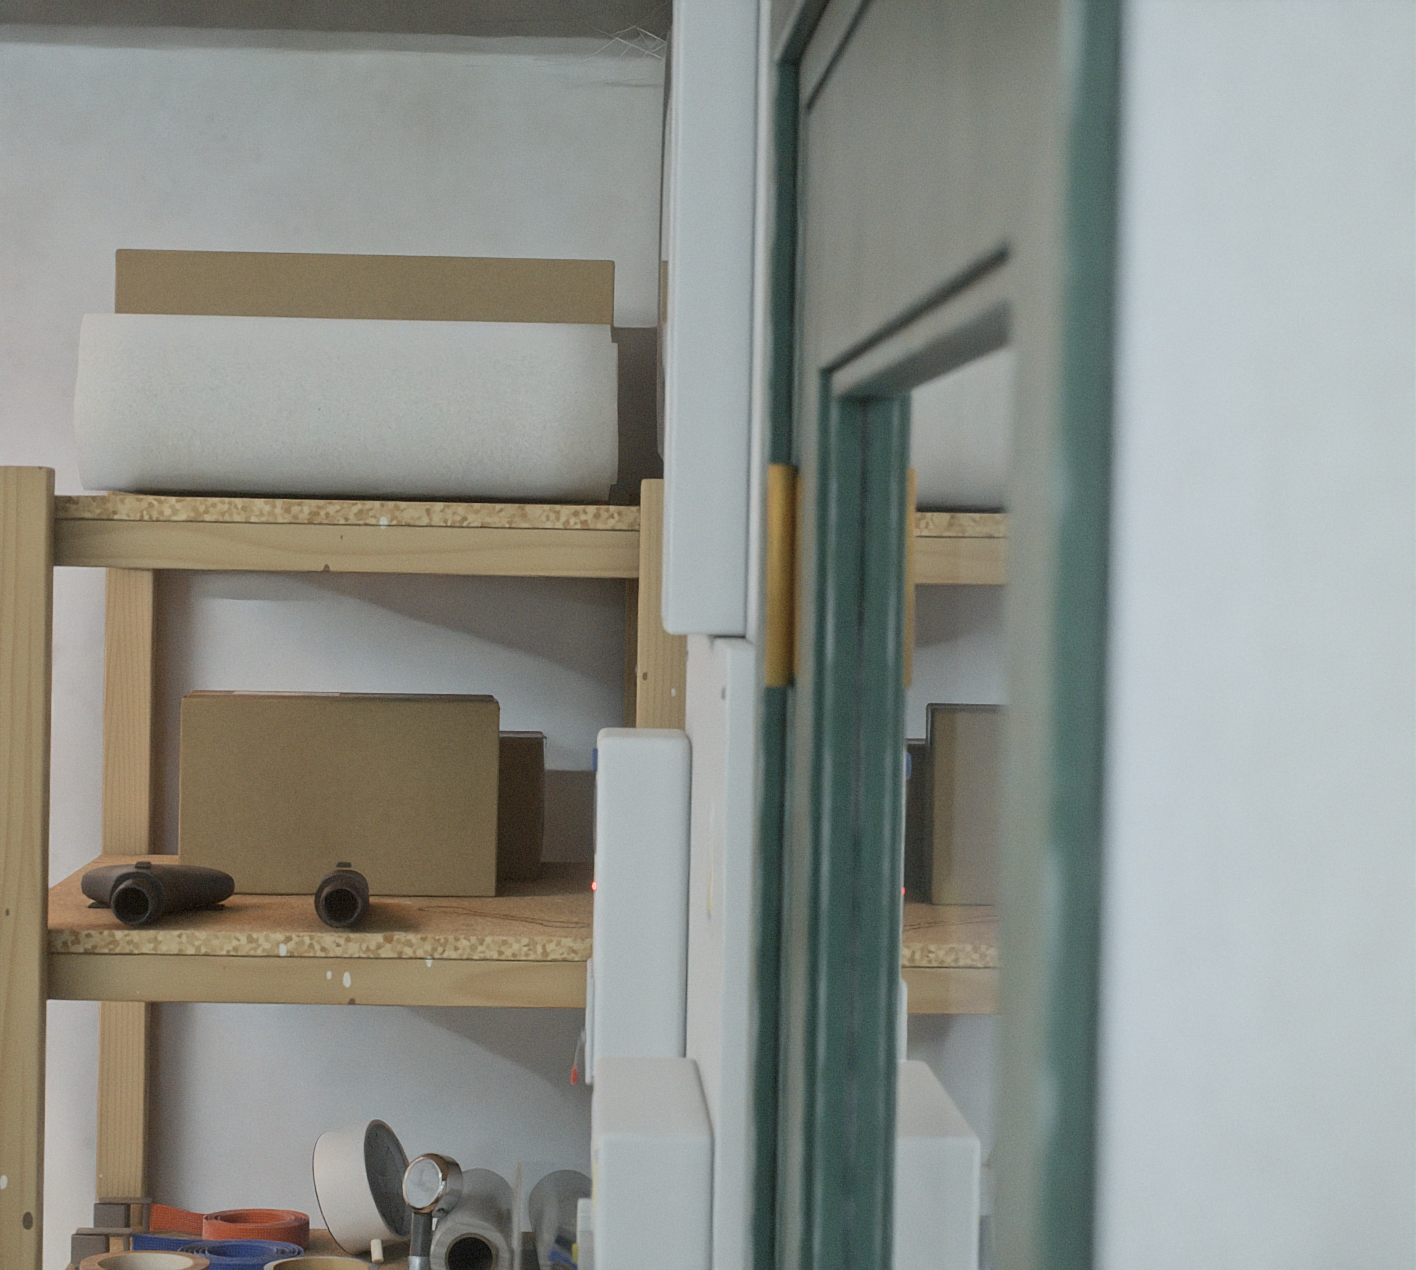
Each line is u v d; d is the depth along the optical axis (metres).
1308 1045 0.483
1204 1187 0.559
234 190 3.333
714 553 2.046
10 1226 2.631
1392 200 0.443
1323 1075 0.473
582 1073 3.364
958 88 0.977
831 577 1.516
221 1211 3.238
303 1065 3.356
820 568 1.527
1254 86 0.535
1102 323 0.657
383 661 3.349
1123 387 0.657
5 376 3.331
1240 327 0.543
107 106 3.327
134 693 3.288
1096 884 0.660
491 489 2.742
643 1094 2.053
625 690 3.303
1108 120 0.656
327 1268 2.928
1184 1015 0.580
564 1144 3.365
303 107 3.333
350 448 2.708
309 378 2.703
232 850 2.942
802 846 1.559
